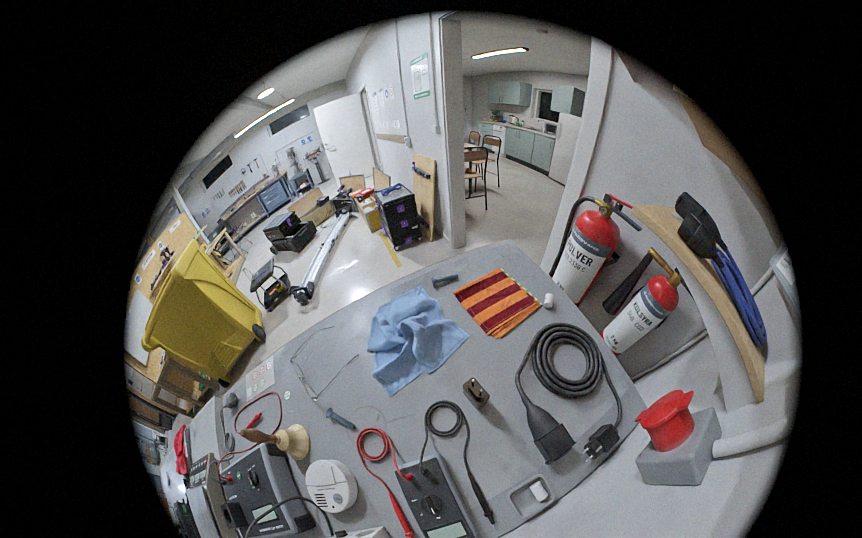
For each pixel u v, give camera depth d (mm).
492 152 3580
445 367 411
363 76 833
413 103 822
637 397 368
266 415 359
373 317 463
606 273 627
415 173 1521
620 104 151
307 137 2265
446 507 269
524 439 350
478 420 368
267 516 193
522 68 1193
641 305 447
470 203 2265
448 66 376
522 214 2153
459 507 272
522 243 1891
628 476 215
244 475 224
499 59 907
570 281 640
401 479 289
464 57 898
